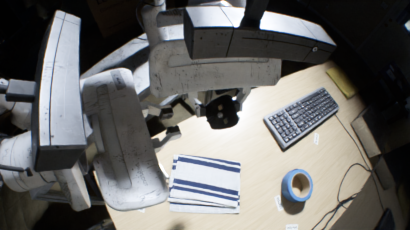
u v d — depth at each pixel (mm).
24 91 54
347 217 352
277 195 510
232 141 552
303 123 553
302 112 572
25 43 1876
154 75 188
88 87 182
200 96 1445
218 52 94
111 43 1656
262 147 549
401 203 190
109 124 185
